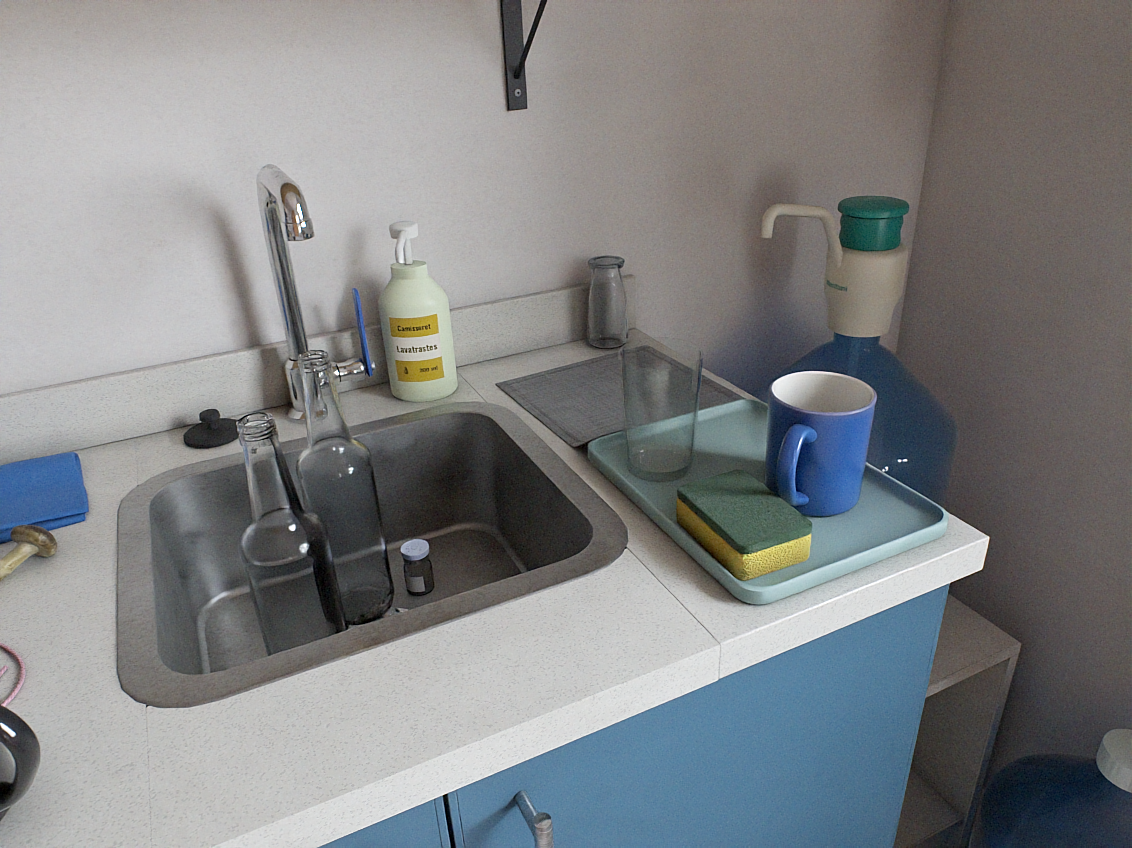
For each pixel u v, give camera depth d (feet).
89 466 2.661
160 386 2.796
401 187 2.933
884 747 2.452
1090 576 3.690
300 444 2.718
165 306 2.752
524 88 2.964
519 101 2.974
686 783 2.081
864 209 3.033
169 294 2.742
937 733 4.402
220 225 2.726
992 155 3.638
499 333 3.276
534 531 2.665
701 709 1.985
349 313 3.034
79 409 2.714
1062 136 3.339
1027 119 3.455
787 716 2.159
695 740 2.025
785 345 4.046
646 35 3.104
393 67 2.764
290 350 2.799
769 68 3.390
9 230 2.479
